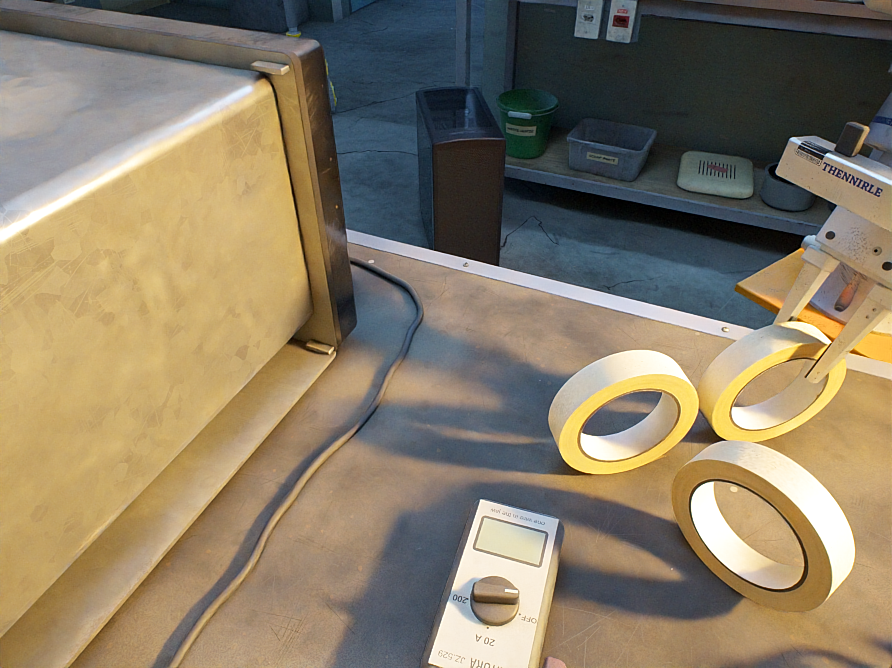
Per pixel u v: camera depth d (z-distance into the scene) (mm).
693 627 423
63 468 373
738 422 526
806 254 482
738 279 2253
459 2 2146
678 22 2446
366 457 532
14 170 338
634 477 514
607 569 455
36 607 420
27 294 323
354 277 725
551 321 664
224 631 423
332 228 537
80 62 469
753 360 474
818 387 515
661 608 433
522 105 2651
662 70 2570
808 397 524
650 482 511
